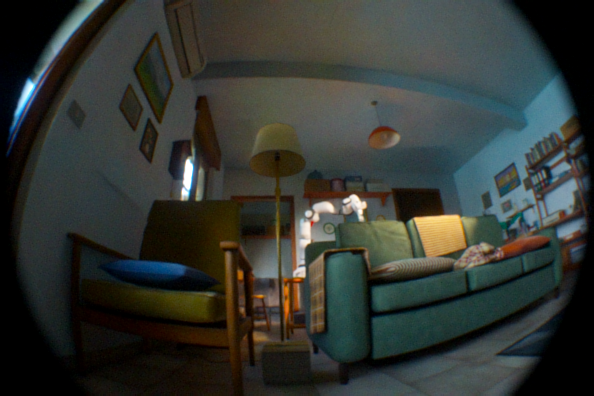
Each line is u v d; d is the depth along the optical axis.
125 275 0.731
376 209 4.826
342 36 2.269
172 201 1.454
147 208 1.579
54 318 0.549
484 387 0.488
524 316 1.106
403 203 7.077
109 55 0.901
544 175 2.484
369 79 2.623
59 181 0.686
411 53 2.407
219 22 2.014
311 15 2.027
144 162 1.518
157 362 1.064
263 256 6.859
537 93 2.527
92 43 0.782
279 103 3.250
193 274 0.830
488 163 4.125
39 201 0.564
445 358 0.938
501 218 3.773
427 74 2.685
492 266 1.049
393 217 4.800
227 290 0.755
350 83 2.590
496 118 2.937
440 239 1.642
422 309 0.996
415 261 1.061
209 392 0.771
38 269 0.523
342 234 1.635
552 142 2.262
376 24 2.091
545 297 1.319
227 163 4.631
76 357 0.594
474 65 2.395
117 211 1.175
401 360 1.104
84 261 0.834
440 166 4.997
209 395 0.739
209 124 3.190
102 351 0.796
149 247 1.259
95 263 0.922
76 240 0.720
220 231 1.366
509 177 3.543
